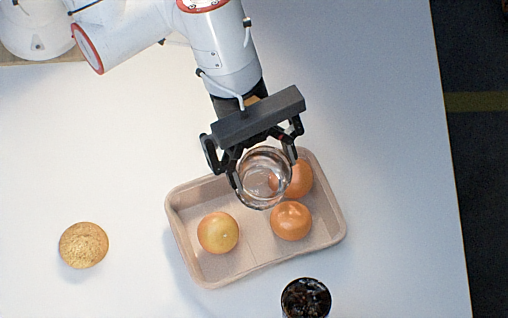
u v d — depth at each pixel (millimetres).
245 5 2208
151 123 2108
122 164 2076
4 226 2028
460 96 3084
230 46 1695
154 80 2144
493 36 3159
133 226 2029
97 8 1717
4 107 2122
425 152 2085
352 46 2172
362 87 2138
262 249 2011
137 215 2037
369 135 2099
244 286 1985
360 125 2107
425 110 2119
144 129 2104
